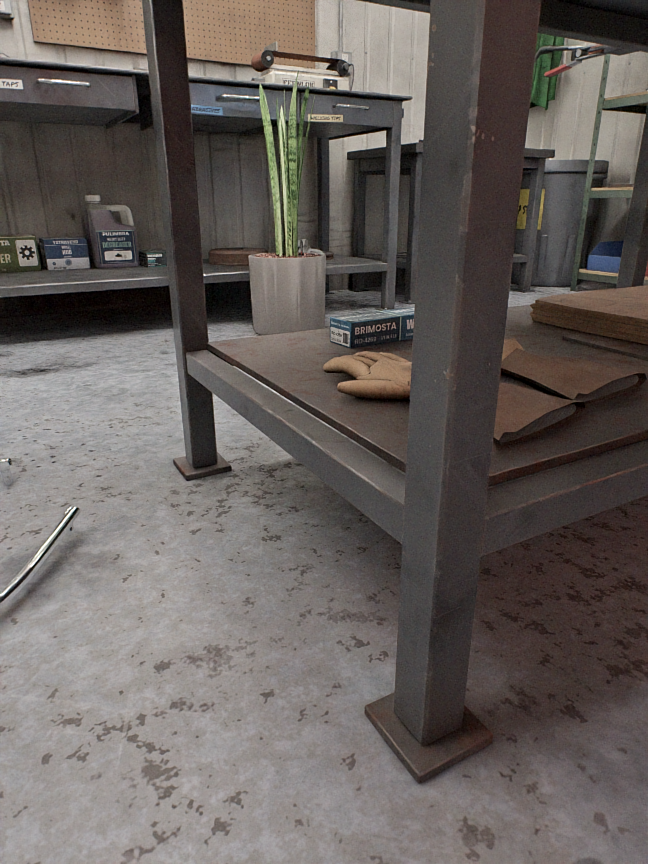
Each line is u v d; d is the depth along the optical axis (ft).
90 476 3.657
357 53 10.060
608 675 2.110
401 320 3.418
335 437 2.154
